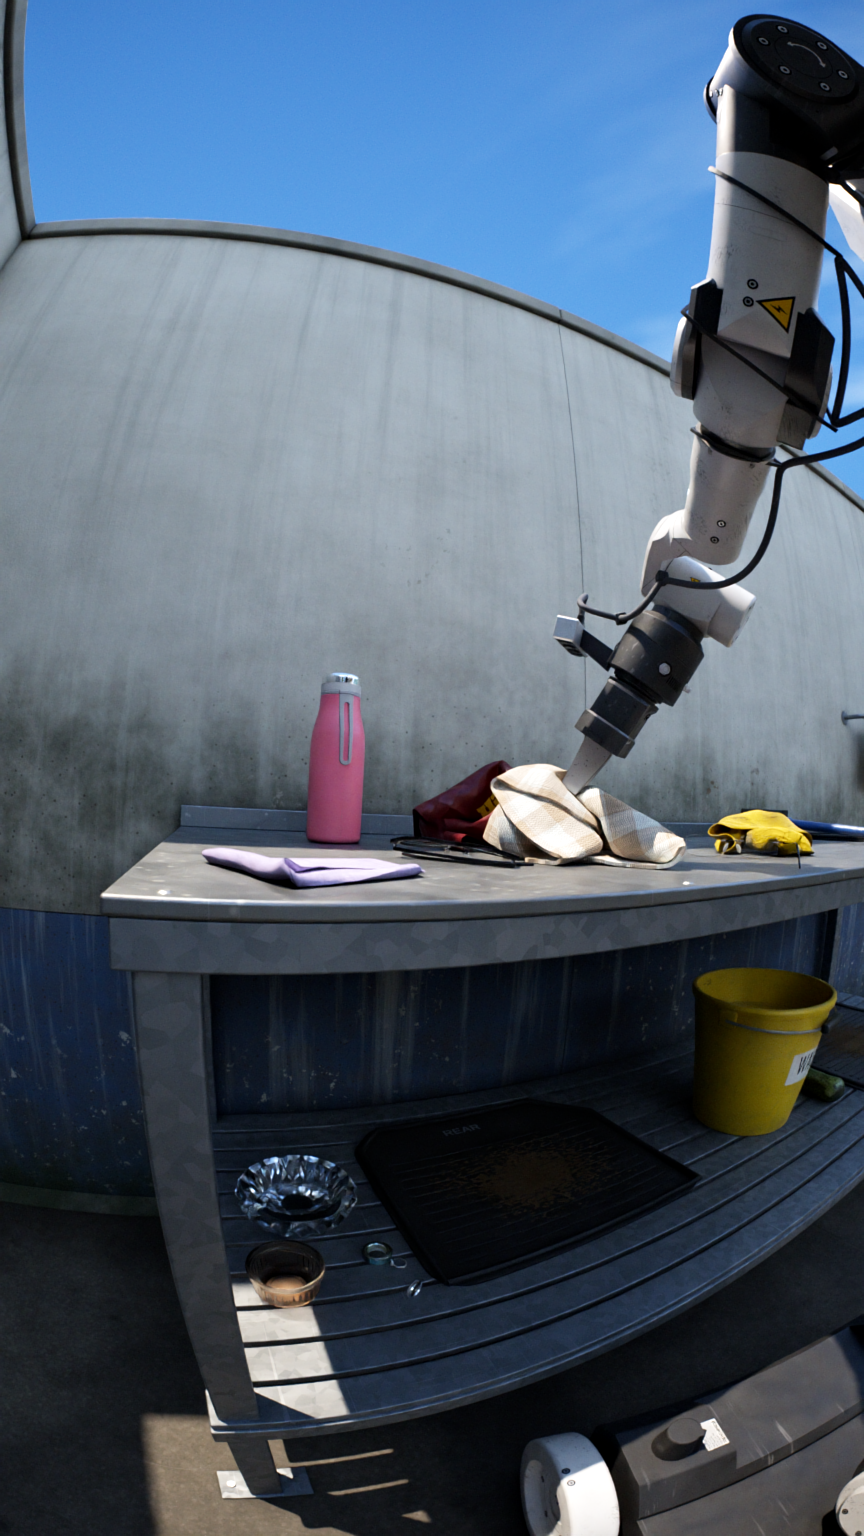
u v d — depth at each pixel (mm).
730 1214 544
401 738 1023
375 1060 982
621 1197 630
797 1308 471
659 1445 208
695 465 392
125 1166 808
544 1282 476
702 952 1269
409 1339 389
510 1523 198
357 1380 324
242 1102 895
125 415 860
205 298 907
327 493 992
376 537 1021
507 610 1108
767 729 1385
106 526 853
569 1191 658
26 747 804
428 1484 276
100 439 845
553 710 1134
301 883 329
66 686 830
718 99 145
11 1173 724
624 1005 1179
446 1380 327
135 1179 812
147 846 869
